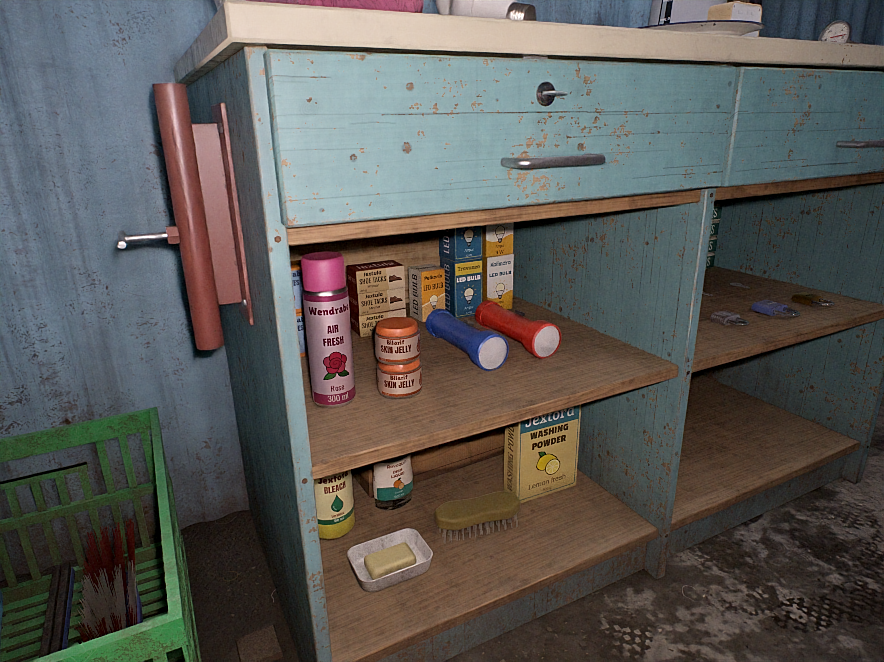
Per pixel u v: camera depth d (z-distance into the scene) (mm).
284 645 899
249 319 698
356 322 1038
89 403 1021
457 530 963
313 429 722
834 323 1058
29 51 849
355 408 774
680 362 883
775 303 1114
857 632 901
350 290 1038
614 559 988
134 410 1063
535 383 837
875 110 885
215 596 995
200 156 656
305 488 638
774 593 978
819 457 1185
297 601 778
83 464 977
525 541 964
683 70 691
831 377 1270
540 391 812
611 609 953
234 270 709
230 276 708
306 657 792
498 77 584
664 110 695
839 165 883
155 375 1060
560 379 848
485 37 564
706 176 759
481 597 852
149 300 1023
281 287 563
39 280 940
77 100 890
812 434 1271
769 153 803
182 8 917
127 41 897
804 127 821
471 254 1097
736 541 1100
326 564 922
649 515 999
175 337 1054
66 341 981
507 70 587
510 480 1060
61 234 928
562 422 1045
